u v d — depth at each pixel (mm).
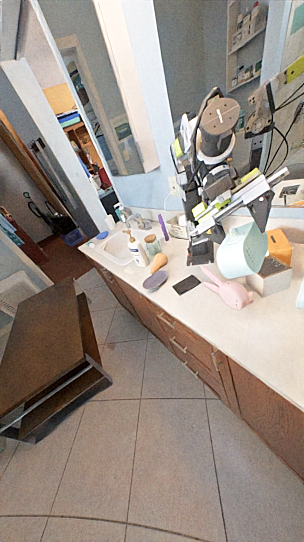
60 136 2196
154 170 1132
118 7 789
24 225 5067
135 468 1128
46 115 2089
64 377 1521
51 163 2710
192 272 850
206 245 871
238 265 355
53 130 2149
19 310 1974
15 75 1917
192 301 724
